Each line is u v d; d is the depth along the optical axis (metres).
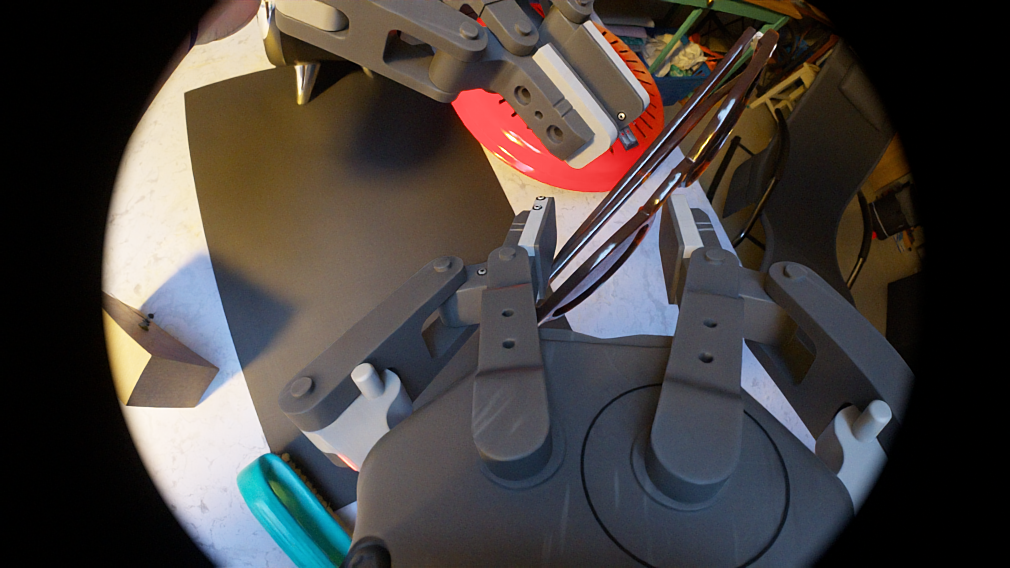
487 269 0.099
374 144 0.451
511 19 0.099
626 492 0.051
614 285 0.496
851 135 1.447
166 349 0.264
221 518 0.291
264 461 0.281
